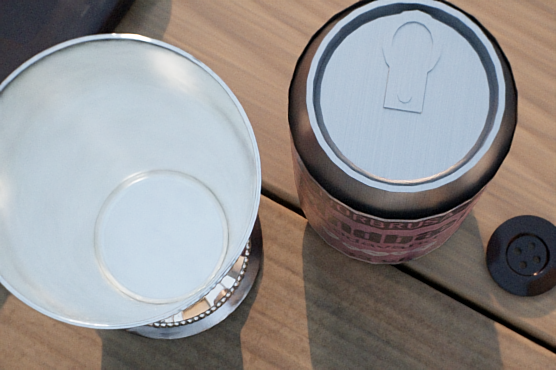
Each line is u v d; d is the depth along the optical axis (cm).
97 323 31.8
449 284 43.3
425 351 42.9
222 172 38.9
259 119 44.2
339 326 43.1
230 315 43.2
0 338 43.3
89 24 43.2
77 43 32.9
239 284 42.9
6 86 32.8
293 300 43.3
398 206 32.9
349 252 41.2
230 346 43.1
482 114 32.6
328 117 32.7
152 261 42.2
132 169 41.7
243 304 43.3
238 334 43.1
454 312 43.1
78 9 43.4
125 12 44.5
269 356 43.0
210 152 38.5
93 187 40.8
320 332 43.1
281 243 43.6
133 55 33.8
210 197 42.4
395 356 42.9
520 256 43.0
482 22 44.6
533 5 44.6
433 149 32.5
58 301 33.9
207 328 42.9
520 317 43.0
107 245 42.3
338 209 34.6
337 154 32.7
